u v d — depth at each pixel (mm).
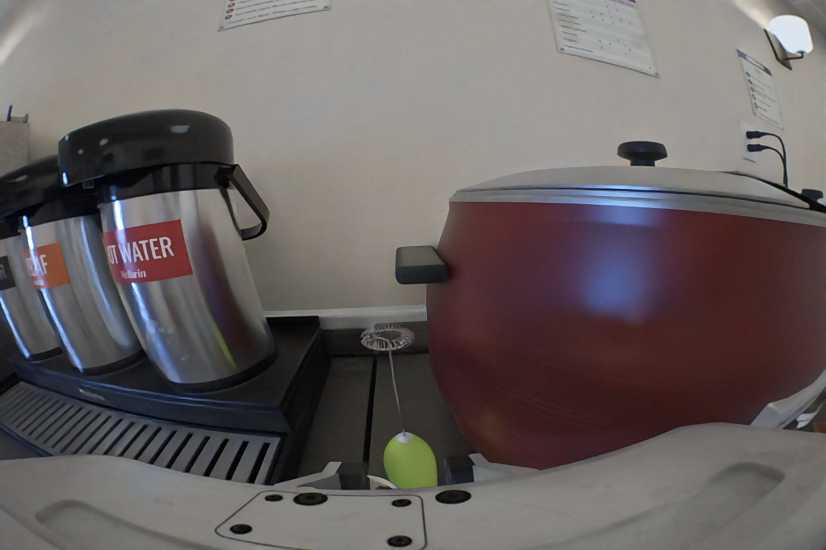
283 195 389
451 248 178
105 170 121
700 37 308
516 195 127
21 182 115
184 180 181
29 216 140
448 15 305
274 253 416
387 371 404
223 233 226
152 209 170
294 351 314
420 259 182
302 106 346
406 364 422
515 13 306
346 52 320
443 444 257
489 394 143
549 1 292
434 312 187
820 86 318
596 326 101
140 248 172
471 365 152
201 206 200
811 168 437
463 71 346
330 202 399
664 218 85
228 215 232
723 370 74
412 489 58
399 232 423
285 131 357
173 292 192
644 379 88
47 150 280
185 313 201
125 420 202
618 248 97
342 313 451
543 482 54
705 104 373
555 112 376
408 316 454
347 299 451
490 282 140
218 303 222
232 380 231
